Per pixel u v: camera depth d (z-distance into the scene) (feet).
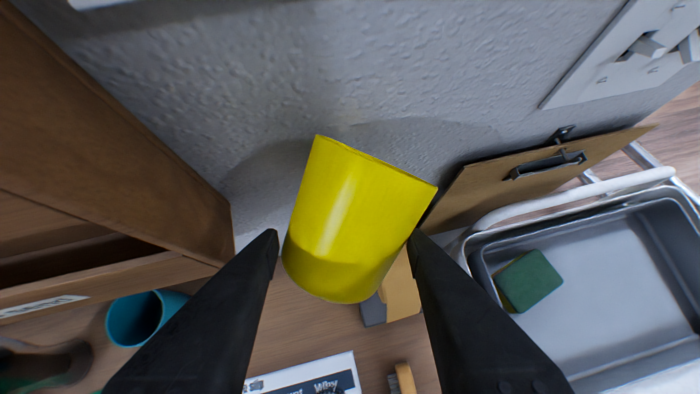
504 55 0.592
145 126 0.523
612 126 1.083
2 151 0.272
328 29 0.445
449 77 0.614
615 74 0.727
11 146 0.281
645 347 1.505
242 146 0.655
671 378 1.462
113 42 0.384
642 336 1.523
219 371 0.332
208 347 0.352
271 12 0.401
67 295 0.648
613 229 1.734
